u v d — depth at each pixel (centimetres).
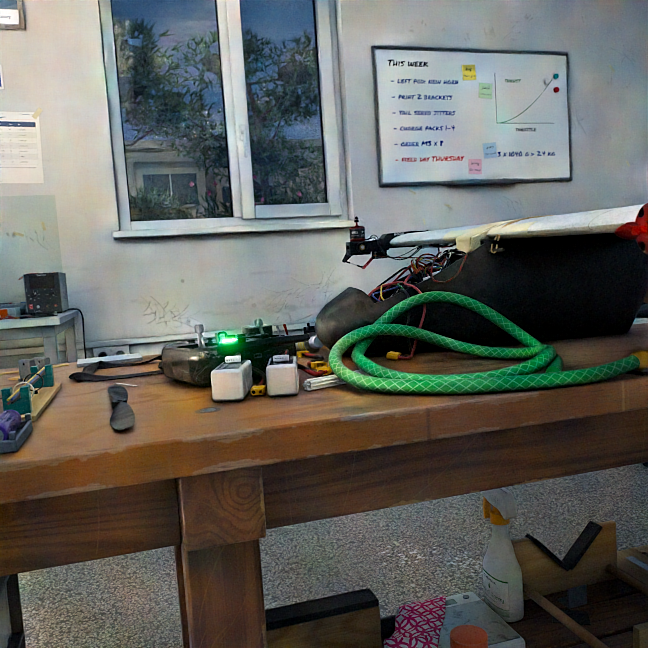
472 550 188.6
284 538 206.1
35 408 64.9
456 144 325.9
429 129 321.2
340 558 189.1
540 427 70.4
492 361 79.5
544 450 70.7
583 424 72.0
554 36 339.2
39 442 52.9
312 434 54.0
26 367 86.3
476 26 326.3
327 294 313.3
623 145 355.7
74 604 172.2
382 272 320.6
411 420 56.5
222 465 52.0
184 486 53.3
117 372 92.1
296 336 77.0
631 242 95.1
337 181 316.5
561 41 340.6
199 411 60.9
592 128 349.4
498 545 110.3
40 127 272.9
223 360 73.7
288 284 307.6
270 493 62.3
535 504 220.6
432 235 117.1
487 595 112.7
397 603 161.7
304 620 99.0
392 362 84.2
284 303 307.6
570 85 343.9
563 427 71.2
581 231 70.3
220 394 64.5
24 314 264.0
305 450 53.9
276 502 62.5
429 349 91.8
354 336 77.7
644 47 355.4
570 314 93.4
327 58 311.1
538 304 91.9
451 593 164.9
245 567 59.7
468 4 324.3
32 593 180.0
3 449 49.9
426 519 213.9
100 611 167.6
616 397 62.5
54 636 157.0
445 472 67.5
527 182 340.3
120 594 176.0
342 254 314.2
